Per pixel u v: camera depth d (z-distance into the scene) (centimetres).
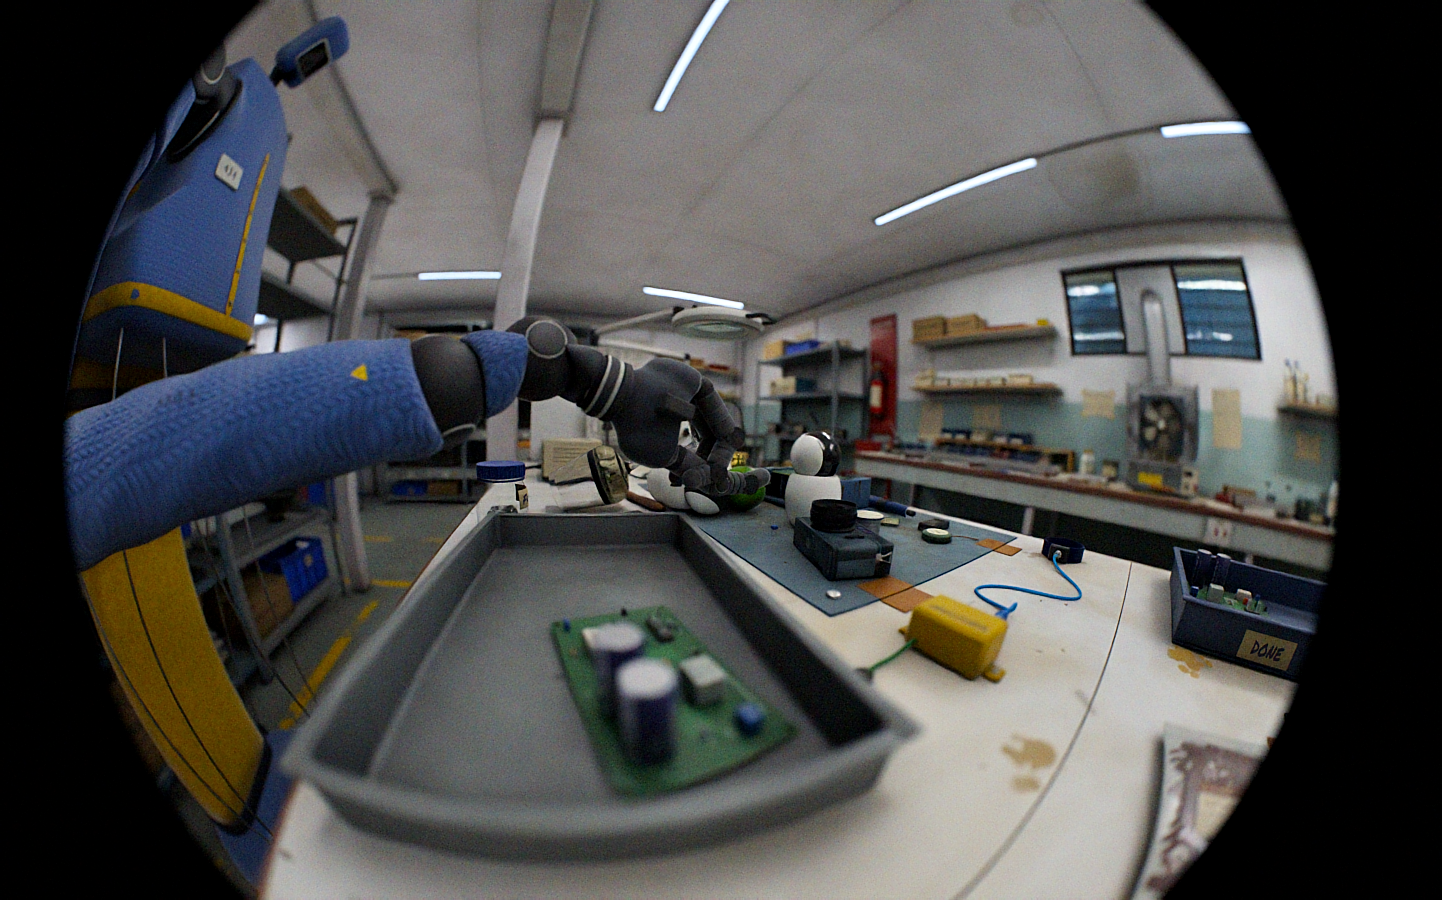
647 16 56.5
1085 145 52.9
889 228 188.7
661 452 33.9
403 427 18.5
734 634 21.8
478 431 346.0
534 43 60.4
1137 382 98.6
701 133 124.4
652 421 32.8
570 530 35.7
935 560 34.2
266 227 23.7
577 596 25.6
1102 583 21.4
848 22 51.4
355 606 120.2
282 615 72.9
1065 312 136.9
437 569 19.0
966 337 198.5
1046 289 145.9
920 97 77.2
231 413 8.0
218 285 14.8
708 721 13.4
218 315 16.7
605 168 150.0
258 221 20.0
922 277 238.5
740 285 328.9
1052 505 110.2
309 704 53.6
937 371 237.2
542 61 70.6
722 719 13.5
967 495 215.5
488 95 81.0
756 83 90.1
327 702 6.1
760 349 473.4
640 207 193.1
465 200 156.2
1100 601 18.5
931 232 179.7
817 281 300.2
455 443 24.8
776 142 127.1
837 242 221.9
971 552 35.7
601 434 114.0
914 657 18.2
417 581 23.8
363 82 42.6
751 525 49.1
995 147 86.9
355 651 90.7
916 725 8.8
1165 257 61.2
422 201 143.4
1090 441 131.0
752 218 203.6
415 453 20.9
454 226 182.9
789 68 79.6
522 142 117.9
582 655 17.7
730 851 7.3
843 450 337.4
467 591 23.1
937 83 66.4
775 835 7.9
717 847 7.5
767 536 44.2
